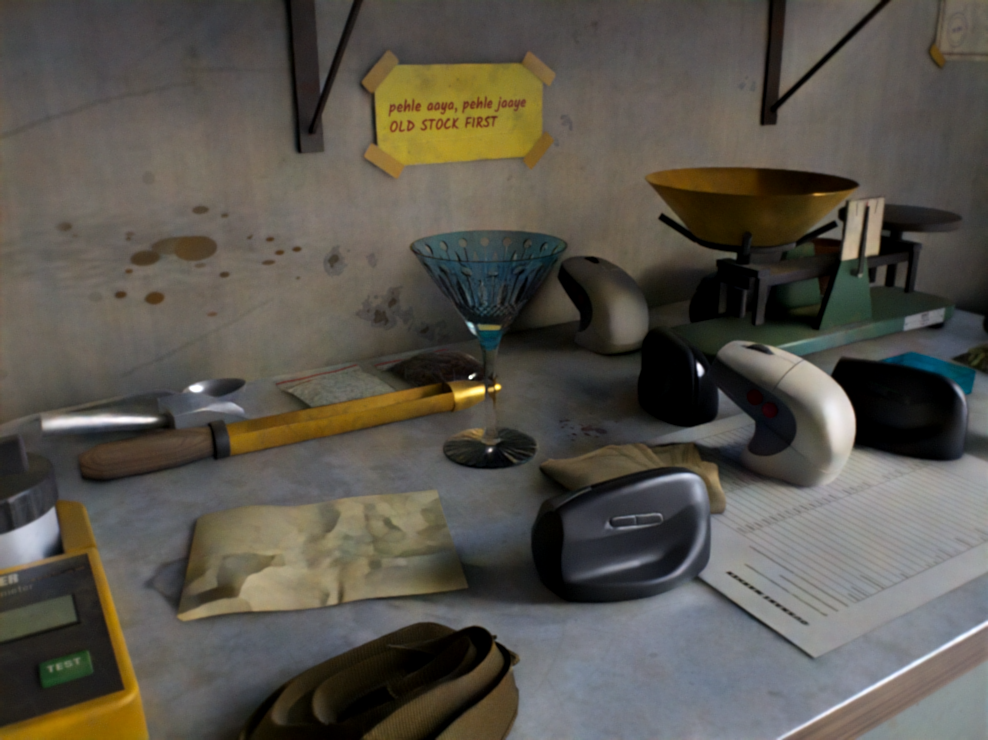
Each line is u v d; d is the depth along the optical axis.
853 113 1.236
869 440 0.712
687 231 0.896
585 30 0.975
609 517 0.510
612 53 1.002
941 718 0.526
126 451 0.664
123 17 0.741
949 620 0.495
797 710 0.429
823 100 1.198
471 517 0.617
